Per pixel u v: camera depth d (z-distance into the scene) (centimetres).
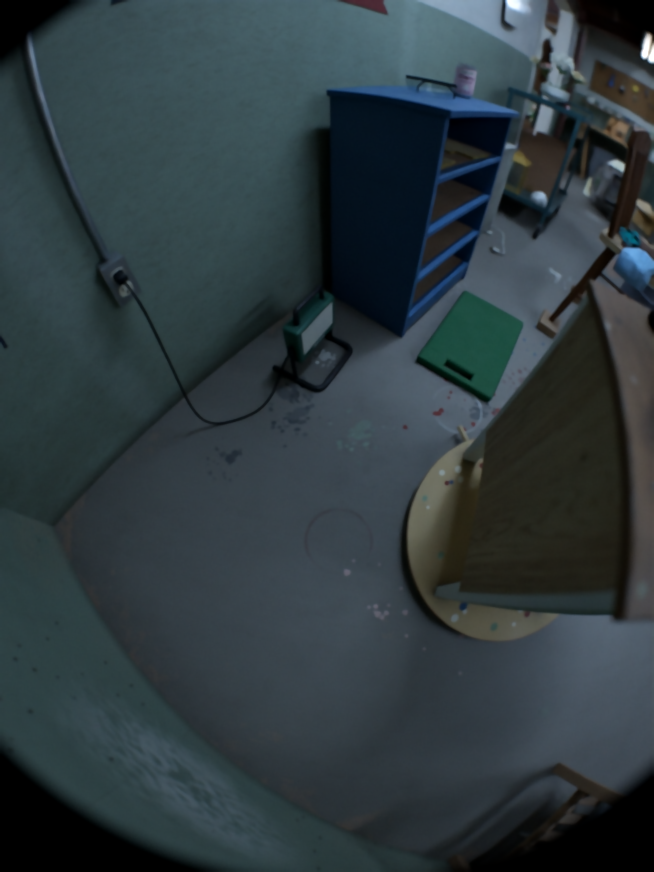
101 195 42.5
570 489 31.1
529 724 48.6
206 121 47.4
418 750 48.7
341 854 21.4
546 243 153.1
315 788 42.4
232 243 77.4
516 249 145.7
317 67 52.3
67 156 31.4
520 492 44.5
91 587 67.3
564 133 252.5
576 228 171.4
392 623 67.9
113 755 24.1
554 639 61.5
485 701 54.9
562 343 41.7
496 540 47.1
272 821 28.4
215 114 47.5
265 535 78.9
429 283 113.2
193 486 84.8
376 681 60.2
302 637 66.1
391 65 64.0
